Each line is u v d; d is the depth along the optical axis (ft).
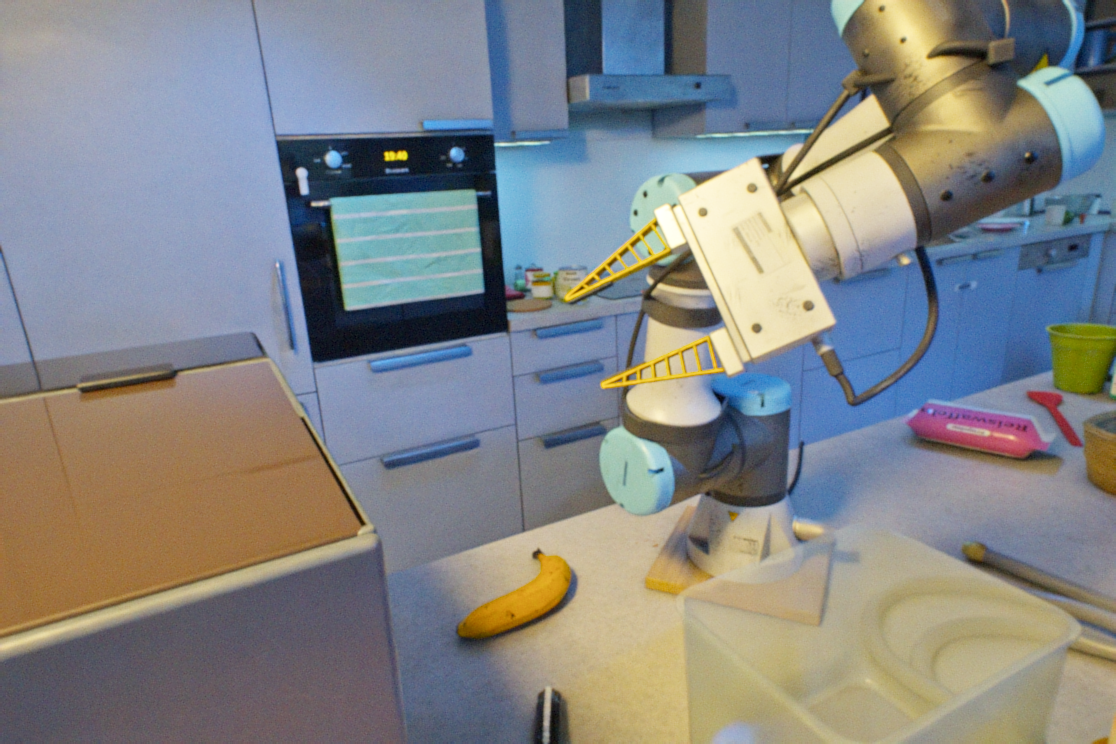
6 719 0.638
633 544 2.834
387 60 6.036
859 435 3.790
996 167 1.221
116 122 5.257
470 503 7.447
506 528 7.739
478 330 7.022
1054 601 2.264
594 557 2.757
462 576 2.679
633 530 2.941
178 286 5.688
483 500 7.514
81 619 0.656
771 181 1.977
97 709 0.671
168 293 5.667
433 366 6.884
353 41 5.878
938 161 1.240
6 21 4.857
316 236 6.092
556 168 9.210
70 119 5.129
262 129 5.711
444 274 6.499
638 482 2.162
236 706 0.735
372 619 0.786
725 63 8.731
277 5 5.566
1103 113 12.986
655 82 7.818
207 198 5.640
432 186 6.467
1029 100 1.212
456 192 6.382
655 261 1.491
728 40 8.673
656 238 1.899
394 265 6.260
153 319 5.660
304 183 5.913
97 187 5.293
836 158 1.490
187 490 0.914
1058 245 11.545
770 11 8.868
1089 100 1.183
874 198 1.267
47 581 0.722
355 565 0.761
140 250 5.510
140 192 5.424
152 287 5.605
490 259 6.906
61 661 0.647
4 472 1.008
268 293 6.016
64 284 5.336
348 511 0.831
